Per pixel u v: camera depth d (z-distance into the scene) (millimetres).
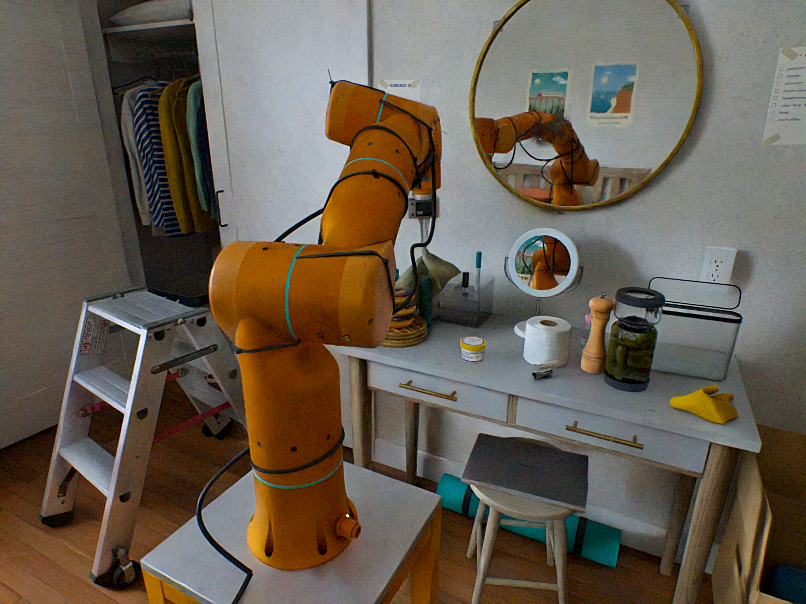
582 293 1492
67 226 2175
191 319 1529
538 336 1235
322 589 630
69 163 2138
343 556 678
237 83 1838
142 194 2422
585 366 1235
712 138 1236
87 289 2295
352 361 1397
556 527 1265
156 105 2323
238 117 1883
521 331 1438
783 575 1333
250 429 631
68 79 2079
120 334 2470
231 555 645
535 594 1485
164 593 669
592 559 1566
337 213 620
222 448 2141
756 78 1163
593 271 1459
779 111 1162
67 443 1680
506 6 1355
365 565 665
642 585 1518
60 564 1570
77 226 2210
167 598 669
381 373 1381
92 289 2314
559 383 1178
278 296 548
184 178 2358
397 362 1296
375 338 562
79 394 1680
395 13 1495
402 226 1699
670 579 1539
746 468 1311
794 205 1202
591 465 1647
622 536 1657
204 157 2143
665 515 1583
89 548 1629
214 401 1956
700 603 1462
